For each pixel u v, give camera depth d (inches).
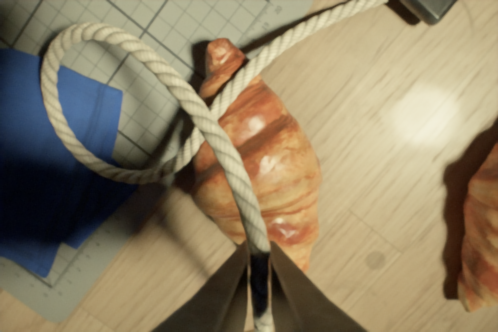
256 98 6.37
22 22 7.15
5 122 6.88
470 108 7.55
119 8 7.10
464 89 7.48
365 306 8.41
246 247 4.54
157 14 7.12
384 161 7.77
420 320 8.48
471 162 7.77
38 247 7.81
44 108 7.19
